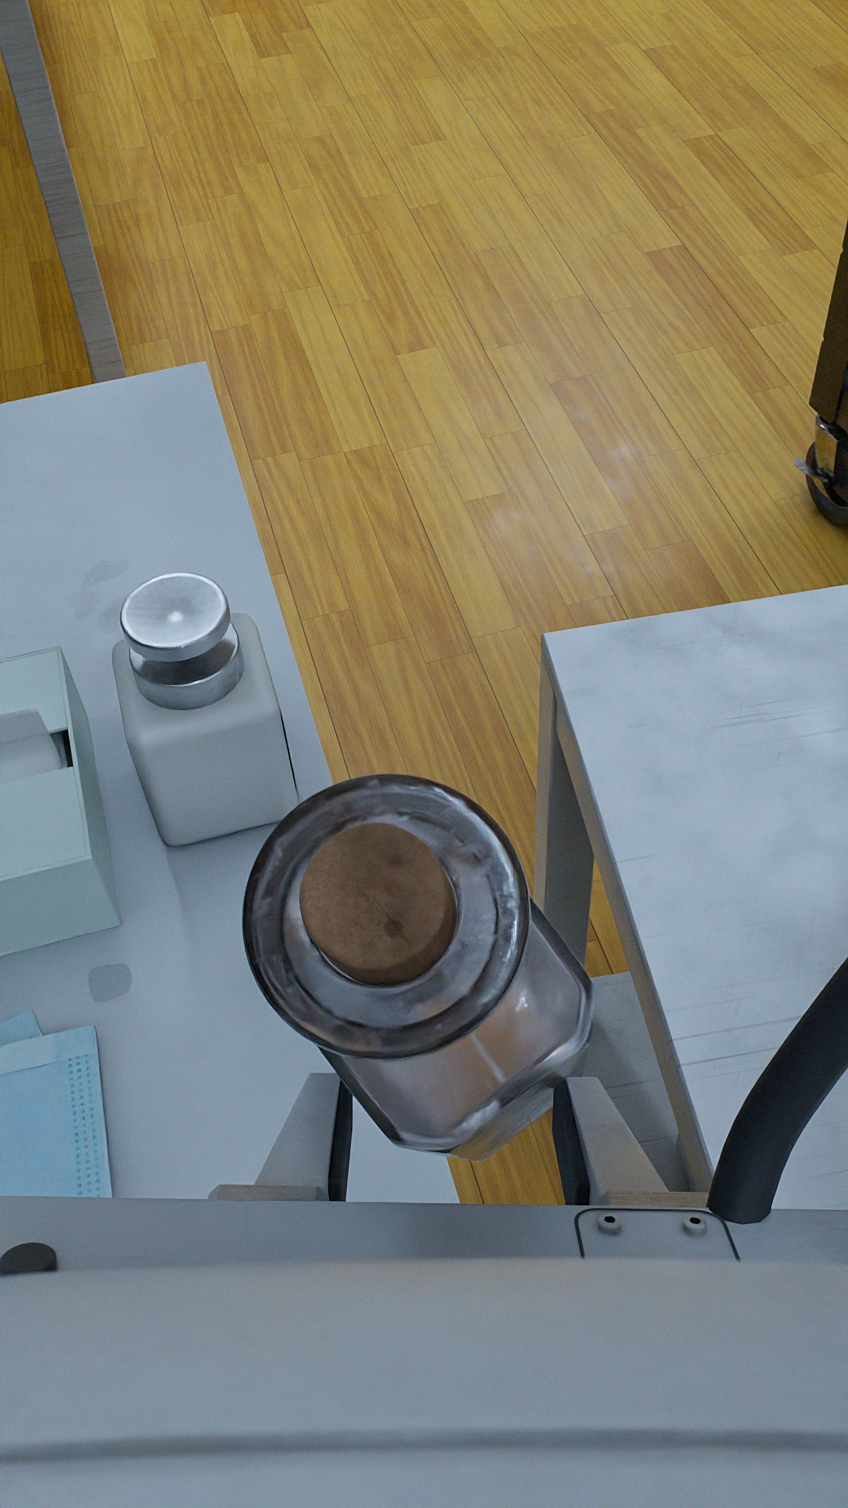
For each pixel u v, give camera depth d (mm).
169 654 496
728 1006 669
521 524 1786
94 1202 155
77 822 523
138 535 703
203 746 524
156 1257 145
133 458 743
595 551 1745
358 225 2284
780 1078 151
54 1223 151
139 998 529
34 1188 474
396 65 2651
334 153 2445
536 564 1737
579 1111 205
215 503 715
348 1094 213
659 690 802
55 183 1485
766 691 797
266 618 659
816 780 754
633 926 703
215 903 555
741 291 2095
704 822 740
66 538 704
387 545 1776
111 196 2395
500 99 2537
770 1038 657
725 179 2307
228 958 539
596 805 753
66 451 751
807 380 1944
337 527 1804
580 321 2070
